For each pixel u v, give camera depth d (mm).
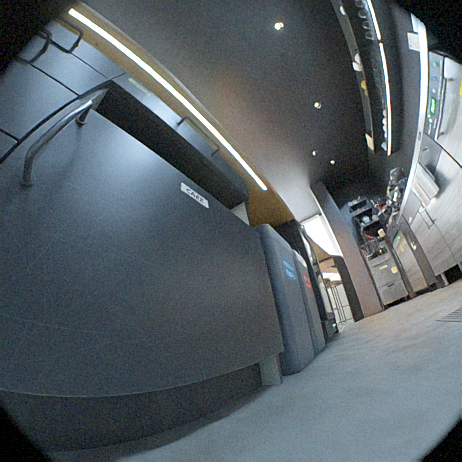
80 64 167
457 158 407
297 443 108
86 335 107
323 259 2197
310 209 3685
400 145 1439
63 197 128
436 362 129
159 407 169
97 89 214
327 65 1315
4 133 72
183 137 404
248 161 852
